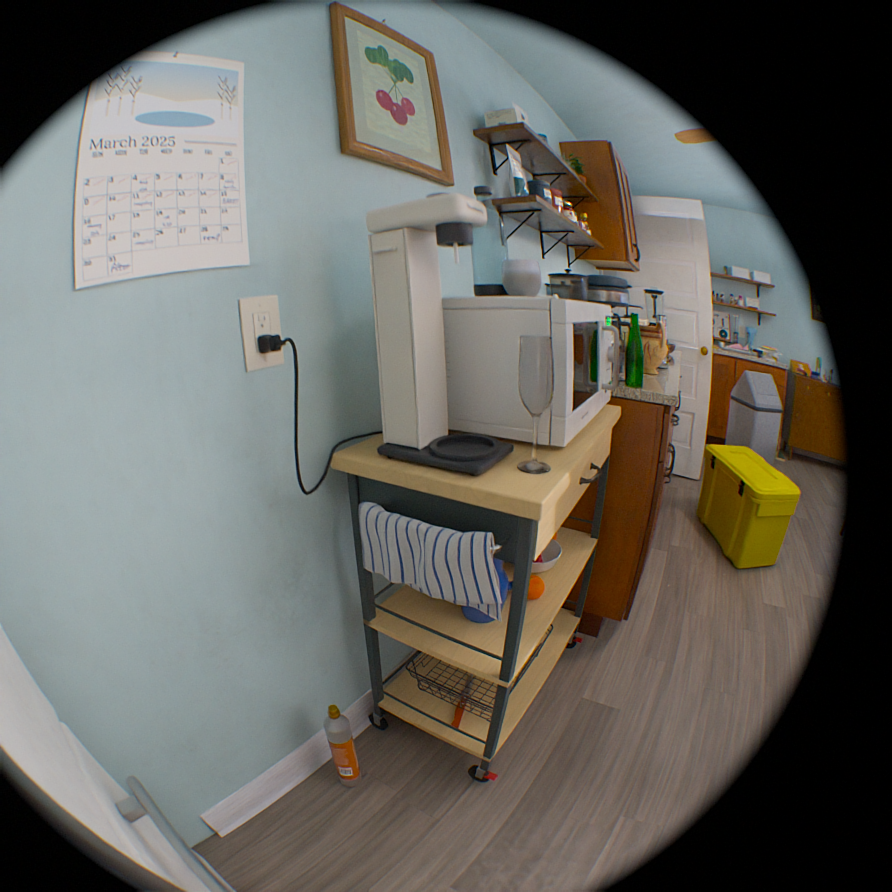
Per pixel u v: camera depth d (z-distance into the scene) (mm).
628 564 1227
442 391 773
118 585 574
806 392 2235
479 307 754
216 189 555
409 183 901
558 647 1183
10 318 376
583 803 767
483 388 808
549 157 1204
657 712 977
